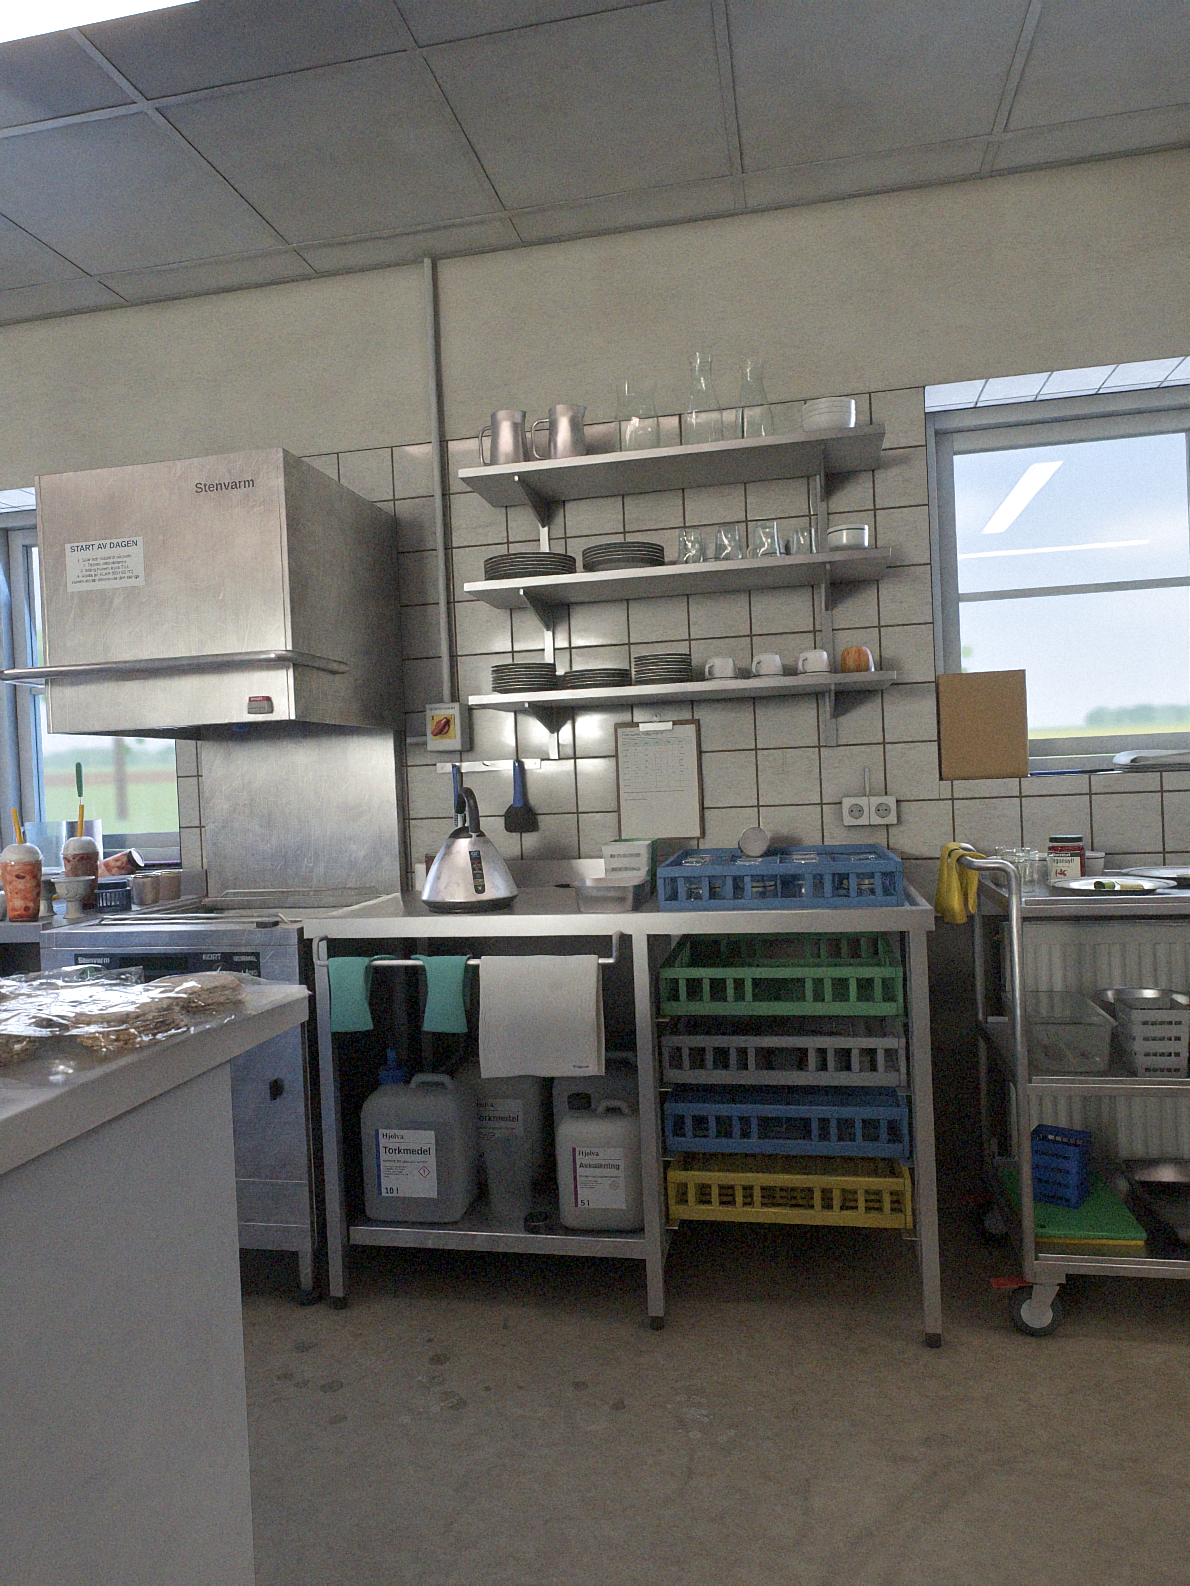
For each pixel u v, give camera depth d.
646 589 2.592
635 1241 2.135
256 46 1.988
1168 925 2.405
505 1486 1.651
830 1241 2.456
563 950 2.794
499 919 2.126
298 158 2.346
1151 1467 1.630
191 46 1.981
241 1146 2.232
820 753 2.647
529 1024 2.054
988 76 2.168
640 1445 1.738
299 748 2.875
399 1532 1.560
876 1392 1.856
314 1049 2.251
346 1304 2.245
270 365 2.927
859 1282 2.255
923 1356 1.963
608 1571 1.465
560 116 2.238
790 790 2.663
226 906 2.859
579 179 2.477
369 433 2.872
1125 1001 2.075
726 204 2.614
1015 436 2.766
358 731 2.839
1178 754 2.487
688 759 2.699
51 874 2.786
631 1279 2.313
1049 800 2.539
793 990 2.282
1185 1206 2.186
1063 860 2.215
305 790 2.874
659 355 2.708
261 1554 1.527
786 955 2.676
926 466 2.580
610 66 2.088
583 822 2.773
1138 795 2.499
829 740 2.629
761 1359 1.976
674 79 2.135
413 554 2.852
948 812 2.587
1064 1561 1.447
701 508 2.693
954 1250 2.383
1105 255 2.490
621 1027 2.767
